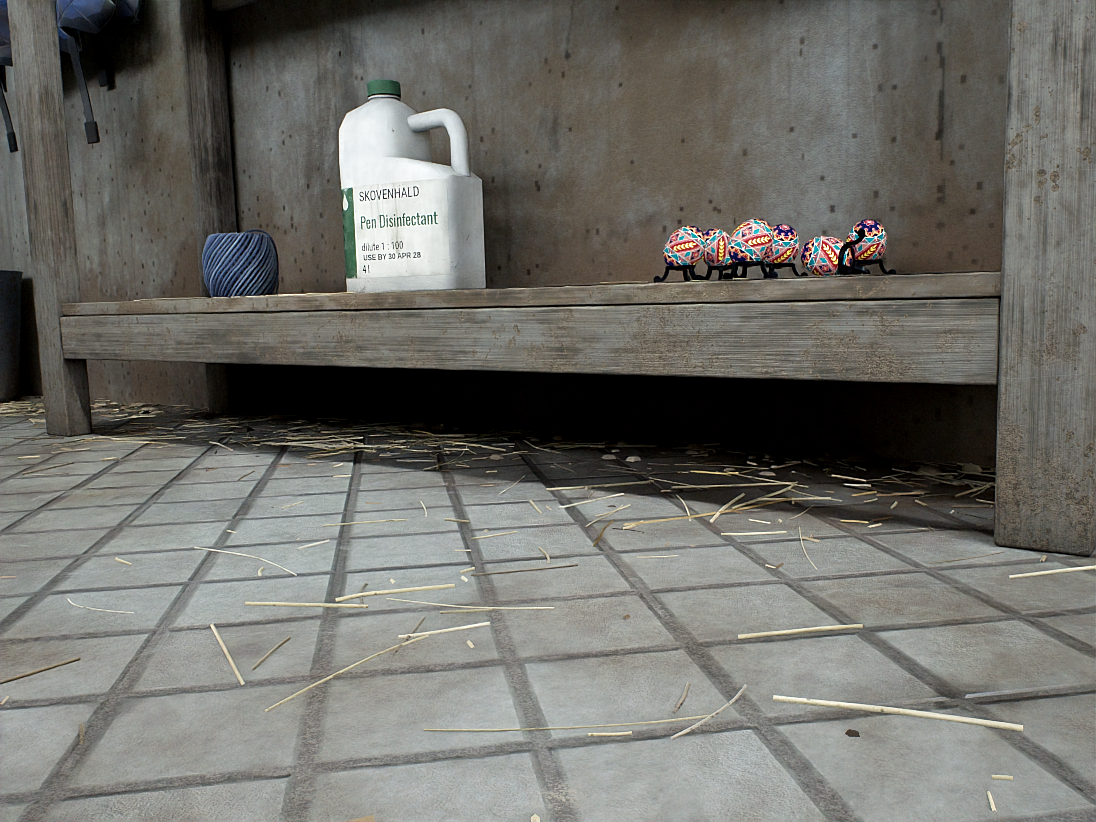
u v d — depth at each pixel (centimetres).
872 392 120.0
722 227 129.1
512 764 44.0
